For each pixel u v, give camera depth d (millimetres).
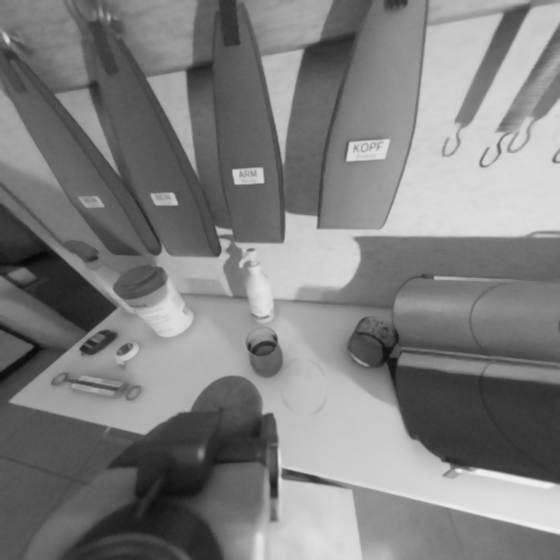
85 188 333
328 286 507
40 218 508
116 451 947
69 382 410
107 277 476
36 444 995
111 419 346
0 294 1099
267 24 209
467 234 351
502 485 249
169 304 437
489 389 319
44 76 275
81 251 417
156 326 451
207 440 87
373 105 204
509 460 241
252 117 229
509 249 357
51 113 268
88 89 292
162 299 417
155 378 403
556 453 257
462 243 364
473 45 208
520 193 294
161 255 531
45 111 267
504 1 177
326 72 239
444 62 219
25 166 405
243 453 104
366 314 505
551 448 264
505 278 257
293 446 296
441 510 728
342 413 327
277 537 318
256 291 412
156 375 408
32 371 1350
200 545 60
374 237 386
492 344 328
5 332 1270
